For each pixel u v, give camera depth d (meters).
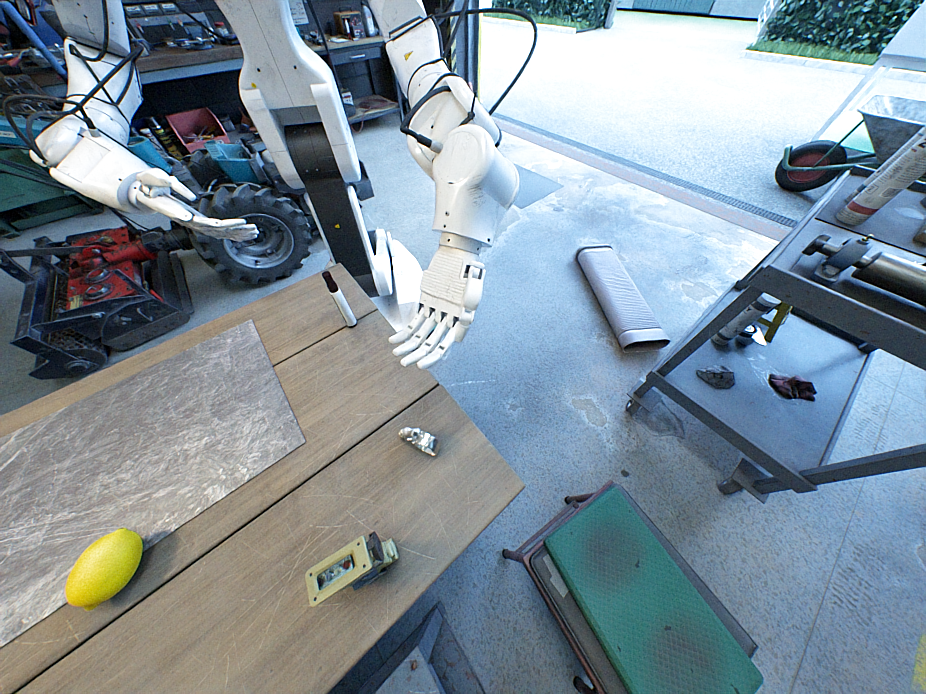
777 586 0.909
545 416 1.256
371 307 0.604
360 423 0.454
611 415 1.254
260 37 0.568
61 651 0.308
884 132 1.800
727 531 0.997
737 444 0.911
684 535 0.992
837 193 0.844
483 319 1.598
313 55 0.654
